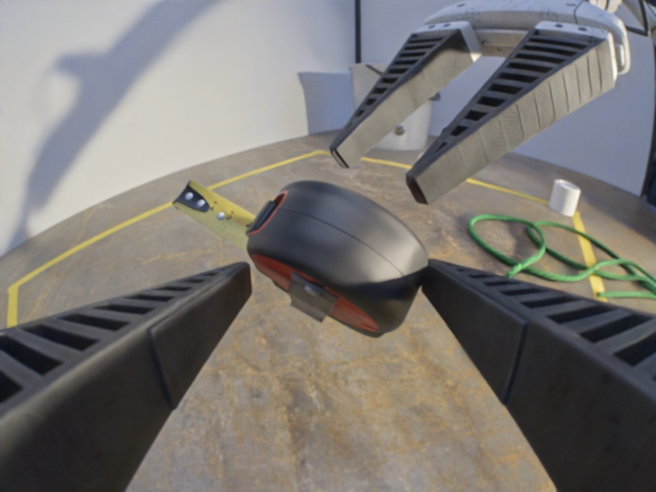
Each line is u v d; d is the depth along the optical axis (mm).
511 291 56
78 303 227
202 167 673
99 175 490
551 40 70
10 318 183
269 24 705
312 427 148
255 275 280
